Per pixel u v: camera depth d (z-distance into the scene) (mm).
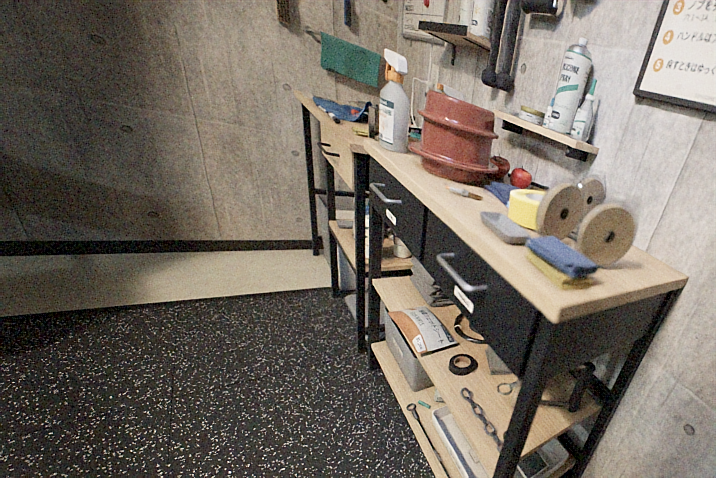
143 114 1178
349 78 1511
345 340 1285
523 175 873
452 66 1232
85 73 1062
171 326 1099
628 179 751
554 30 851
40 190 1116
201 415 893
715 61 578
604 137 783
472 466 869
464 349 870
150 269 1287
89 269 1195
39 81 1017
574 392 771
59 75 1033
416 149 699
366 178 981
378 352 1112
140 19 1078
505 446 548
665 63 642
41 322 975
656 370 765
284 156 1497
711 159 617
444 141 697
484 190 761
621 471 888
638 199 740
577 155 800
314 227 1651
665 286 604
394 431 1026
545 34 875
